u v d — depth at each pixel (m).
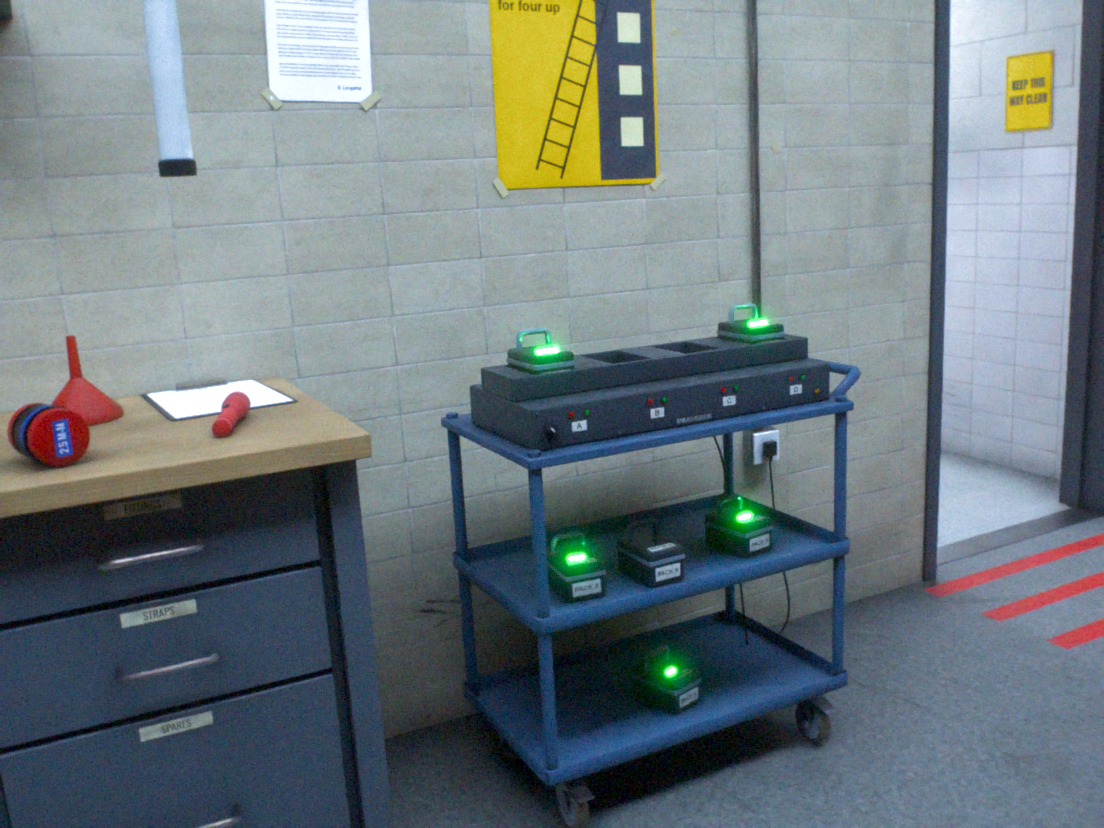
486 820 2.077
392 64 2.150
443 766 2.285
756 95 2.556
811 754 2.251
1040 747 2.217
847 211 2.782
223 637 1.584
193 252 2.033
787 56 2.606
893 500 3.052
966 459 4.477
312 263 2.145
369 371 2.243
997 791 2.069
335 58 2.093
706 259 2.597
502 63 2.259
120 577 1.497
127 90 1.926
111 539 1.483
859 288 2.849
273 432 1.623
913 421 3.035
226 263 2.066
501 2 2.234
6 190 1.861
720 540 2.254
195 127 1.994
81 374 1.787
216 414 1.783
